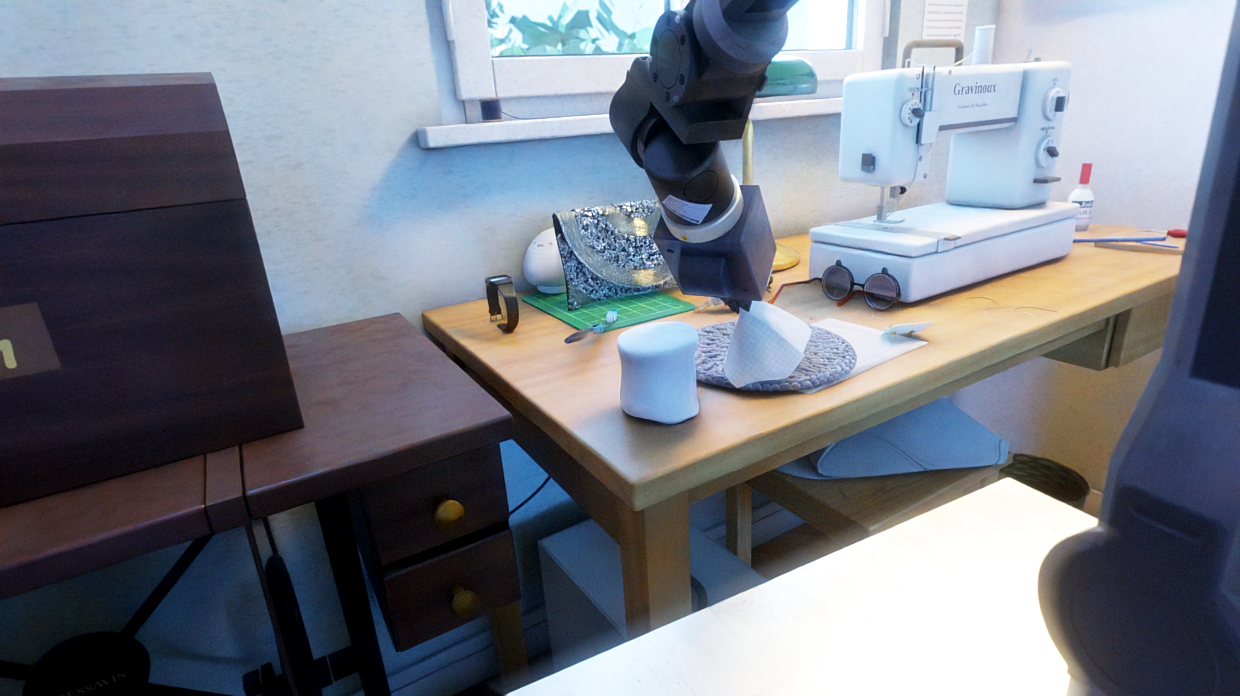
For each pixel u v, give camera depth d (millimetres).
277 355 540
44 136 445
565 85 1022
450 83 955
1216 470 165
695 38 375
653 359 542
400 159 914
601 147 1069
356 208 901
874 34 1331
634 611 592
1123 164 1356
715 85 394
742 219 490
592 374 691
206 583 931
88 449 489
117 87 487
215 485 482
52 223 444
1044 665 324
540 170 1025
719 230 484
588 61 1031
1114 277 898
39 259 446
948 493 936
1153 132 1300
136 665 787
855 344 718
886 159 818
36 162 441
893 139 805
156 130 475
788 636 353
